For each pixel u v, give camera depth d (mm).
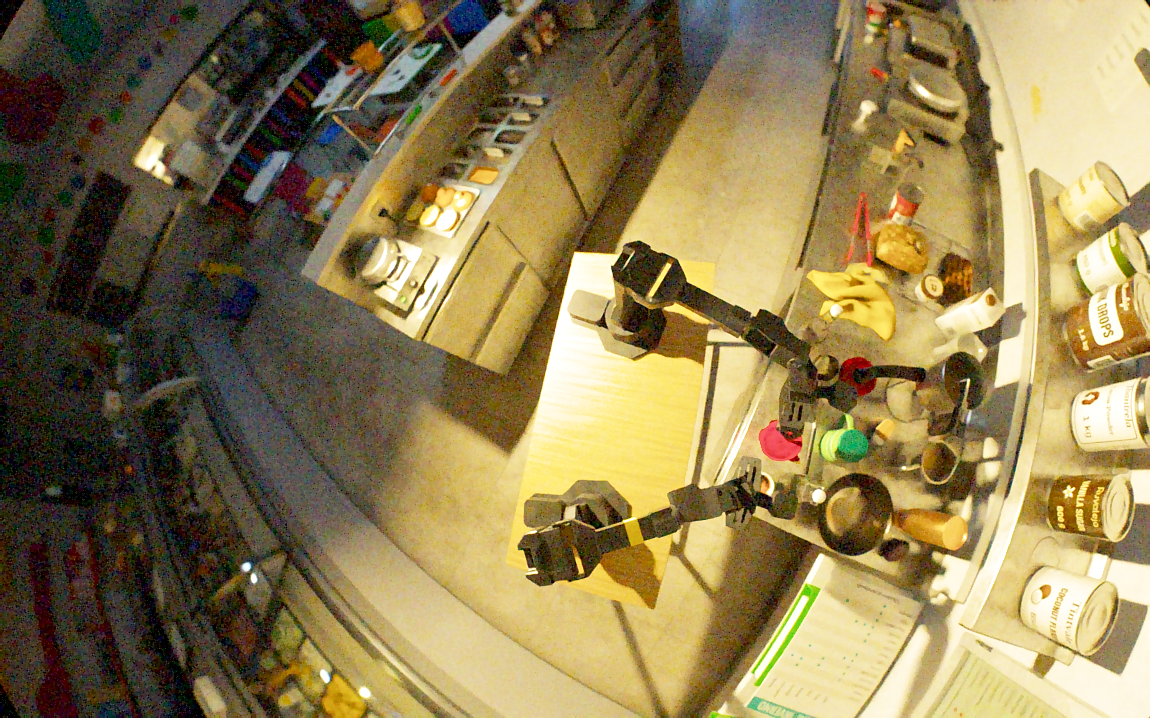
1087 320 246
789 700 577
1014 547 268
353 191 1239
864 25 1047
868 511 704
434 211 1302
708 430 1720
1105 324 212
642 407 994
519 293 1731
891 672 522
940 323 737
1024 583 245
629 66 1615
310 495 1854
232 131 3588
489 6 2226
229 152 2995
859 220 890
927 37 749
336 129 2841
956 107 713
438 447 2100
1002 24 546
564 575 520
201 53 2693
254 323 3154
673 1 1715
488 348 1687
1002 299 641
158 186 3136
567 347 1096
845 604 610
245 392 2434
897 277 823
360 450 2272
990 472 516
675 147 2170
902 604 563
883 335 797
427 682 1088
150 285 3575
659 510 555
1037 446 287
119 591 1666
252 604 1285
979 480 543
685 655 1460
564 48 1448
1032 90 475
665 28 1957
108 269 2794
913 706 395
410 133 1229
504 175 1290
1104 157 256
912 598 598
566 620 1659
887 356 791
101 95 1664
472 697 1097
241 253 3775
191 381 1974
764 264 1833
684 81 2313
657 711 1400
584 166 1748
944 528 481
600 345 1070
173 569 972
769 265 1824
